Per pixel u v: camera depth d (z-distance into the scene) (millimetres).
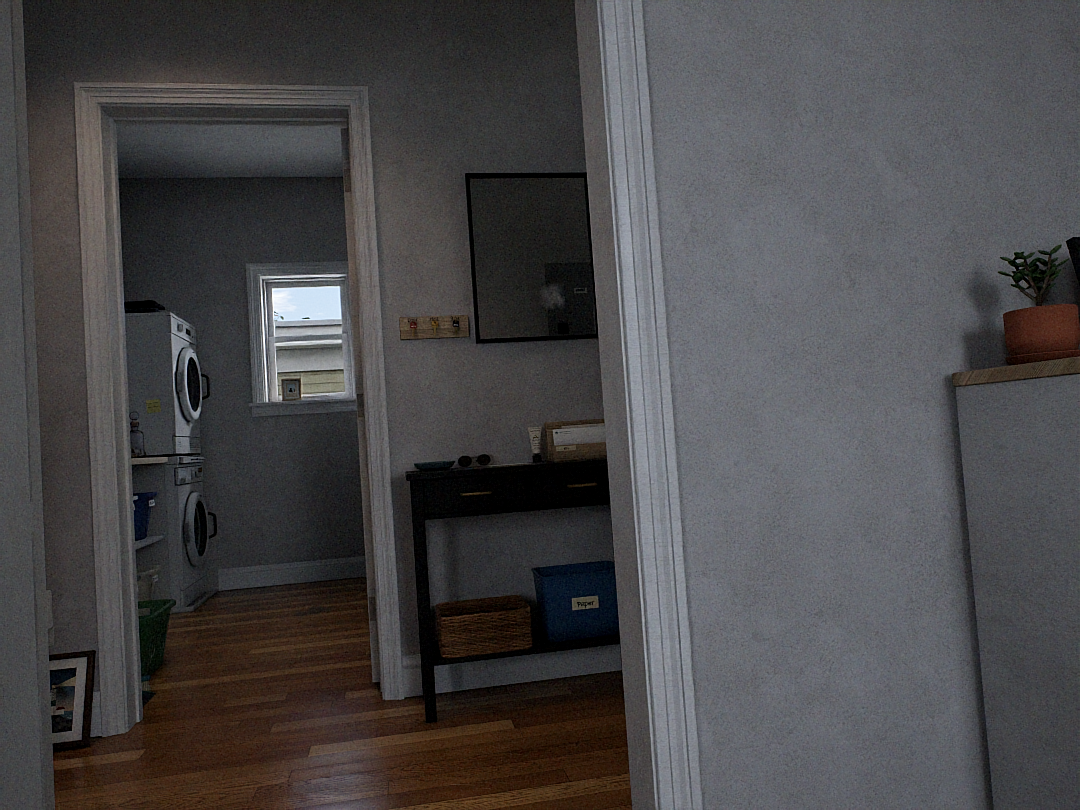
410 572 2785
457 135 2902
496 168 2922
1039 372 1193
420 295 2845
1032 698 1251
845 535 1348
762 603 1314
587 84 1405
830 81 1390
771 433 1333
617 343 1317
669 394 1278
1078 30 1491
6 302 1210
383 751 2275
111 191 2750
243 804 1991
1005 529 1286
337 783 2078
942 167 1421
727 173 1345
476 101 2922
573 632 2628
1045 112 1468
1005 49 1459
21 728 1177
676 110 1334
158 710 2793
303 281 5570
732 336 1330
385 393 2781
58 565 2582
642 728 1306
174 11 2744
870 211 1390
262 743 2404
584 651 2867
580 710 2502
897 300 1390
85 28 2688
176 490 4620
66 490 2599
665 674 1261
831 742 1322
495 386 2877
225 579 5236
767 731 1303
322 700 2780
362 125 2821
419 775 2093
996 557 1309
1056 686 1204
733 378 1326
